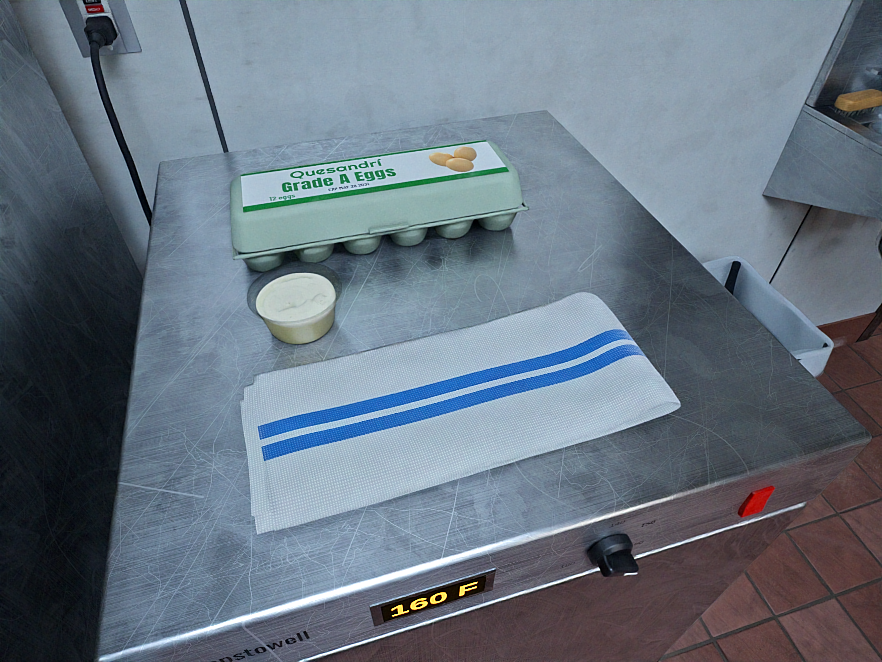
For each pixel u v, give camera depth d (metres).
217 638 0.336
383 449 0.408
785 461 0.412
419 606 0.391
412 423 0.426
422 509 0.385
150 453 0.417
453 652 0.499
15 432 0.416
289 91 0.790
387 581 0.353
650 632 0.682
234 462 0.411
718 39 0.925
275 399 0.438
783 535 1.344
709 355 0.485
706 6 0.879
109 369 0.616
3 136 0.488
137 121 0.761
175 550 0.365
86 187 0.658
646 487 0.396
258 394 0.441
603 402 0.433
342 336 0.503
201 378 0.469
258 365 0.479
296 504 0.377
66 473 0.478
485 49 0.828
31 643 0.383
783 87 1.030
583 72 0.897
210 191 0.680
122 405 0.632
